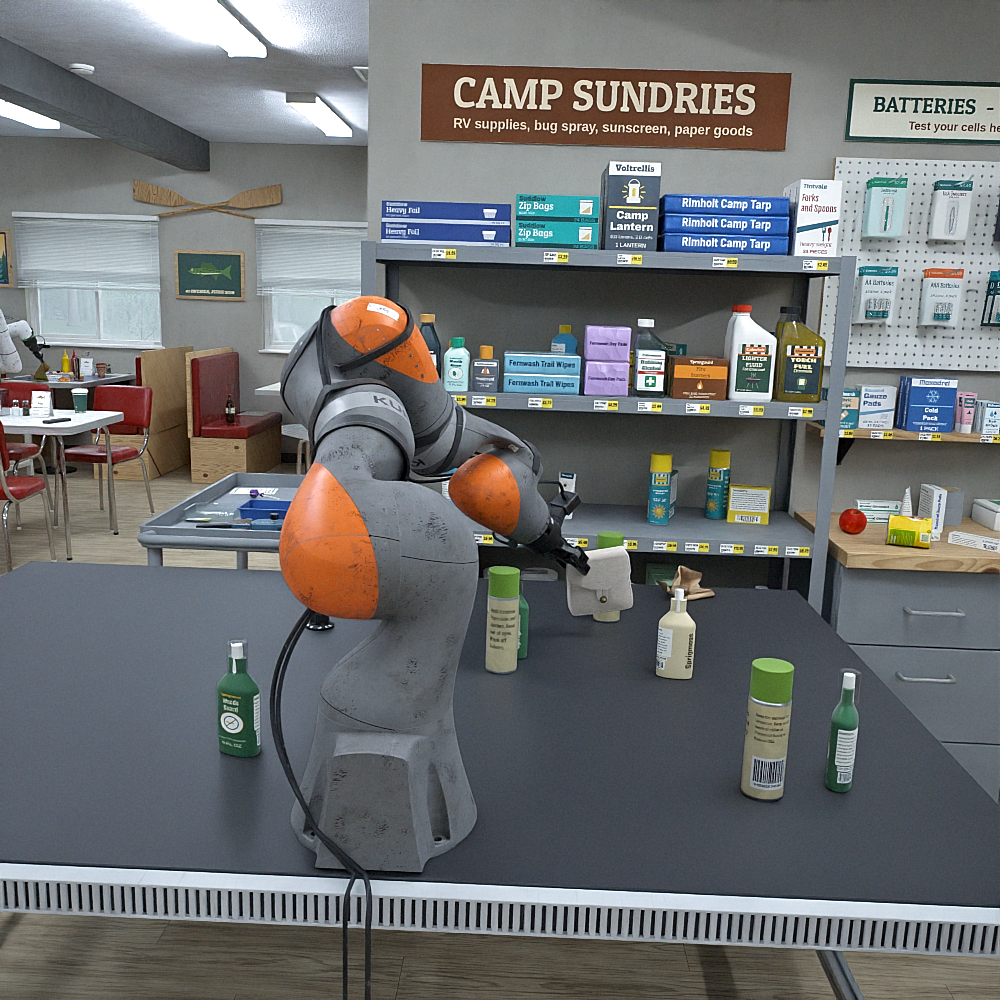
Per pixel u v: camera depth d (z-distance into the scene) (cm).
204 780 137.4
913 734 160.1
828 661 192.6
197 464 777.3
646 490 288.9
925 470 284.9
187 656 184.2
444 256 236.7
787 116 266.9
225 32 463.7
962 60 263.2
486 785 138.6
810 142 268.6
